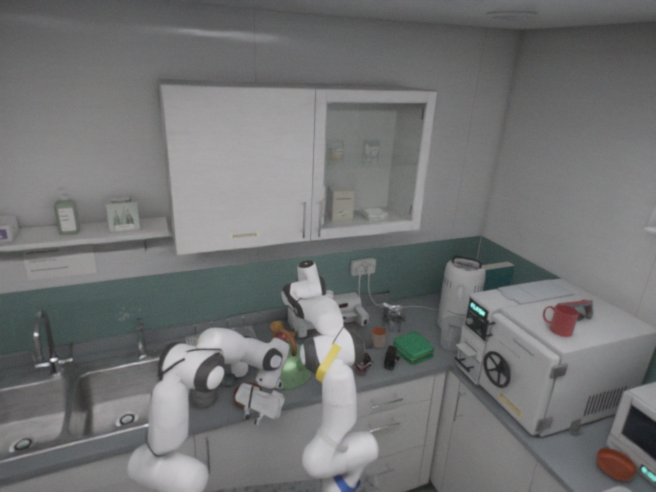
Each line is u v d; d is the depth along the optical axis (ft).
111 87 5.960
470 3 4.654
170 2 5.863
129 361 6.973
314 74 6.867
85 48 5.713
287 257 7.844
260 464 6.574
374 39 7.017
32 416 6.600
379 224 7.040
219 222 6.053
